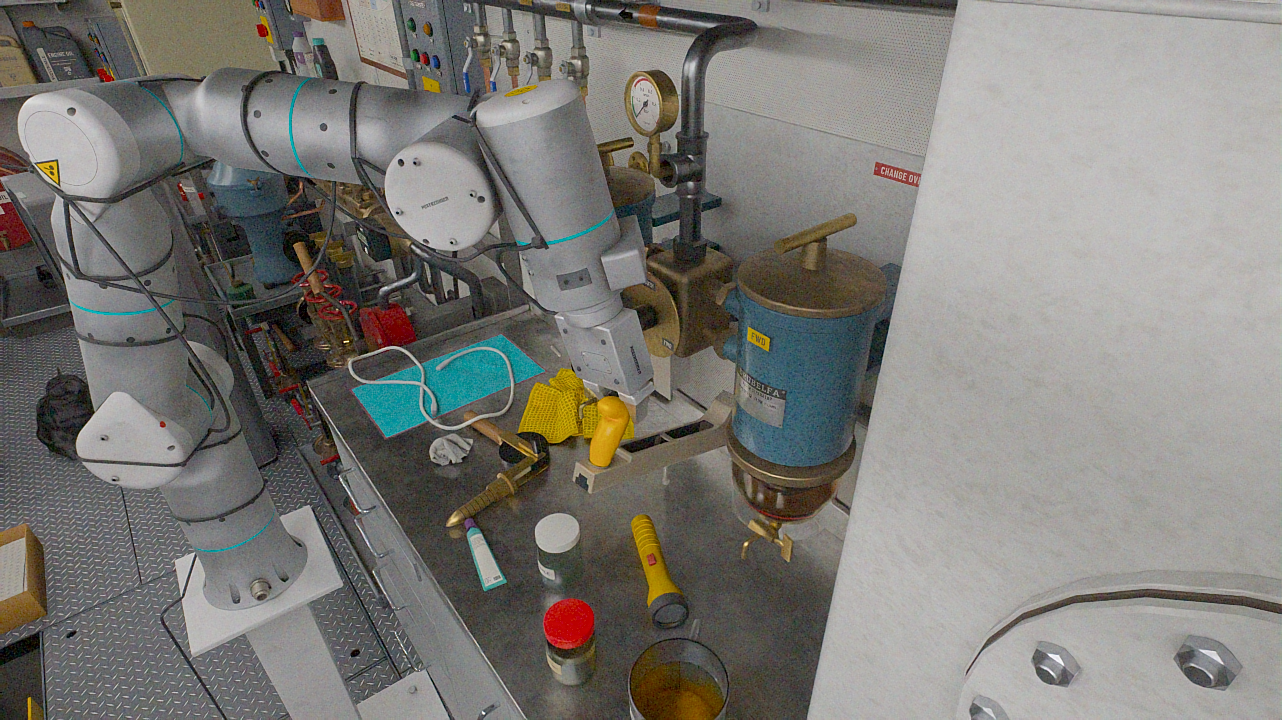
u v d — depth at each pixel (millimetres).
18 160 3426
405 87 1975
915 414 362
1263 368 236
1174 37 224
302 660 1248
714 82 1012
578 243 608
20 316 3277
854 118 848
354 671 1855
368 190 1844
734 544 1102
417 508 1177
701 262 840
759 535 882
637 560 1077
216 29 2752
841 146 865
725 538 1113
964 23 273
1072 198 265
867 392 991
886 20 771
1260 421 242
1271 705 251
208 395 952
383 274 2926
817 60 860
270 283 2889
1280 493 245
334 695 1333
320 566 1172
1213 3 212
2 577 2042
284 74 712
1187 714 277
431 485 1225
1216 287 239
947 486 362
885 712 475
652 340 874
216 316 2232
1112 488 293
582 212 598
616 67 1181
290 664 1236
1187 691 274
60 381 2455
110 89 684
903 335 350
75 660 1895
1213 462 259
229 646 1924
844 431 750
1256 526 255
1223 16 211
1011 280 295
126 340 790
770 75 926
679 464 1263
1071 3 240
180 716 1758
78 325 781
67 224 690
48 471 2544
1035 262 284
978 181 291
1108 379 278
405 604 1494
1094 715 312
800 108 906
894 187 826
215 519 1019
